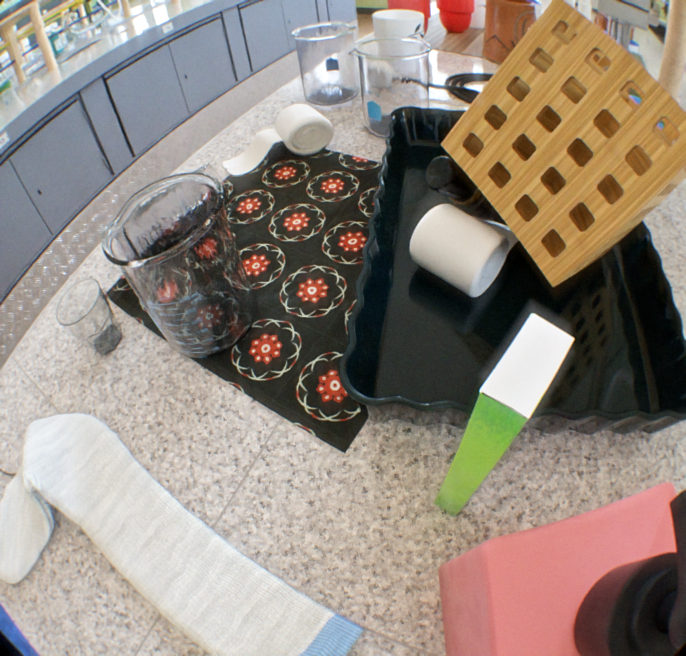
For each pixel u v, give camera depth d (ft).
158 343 1.045
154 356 1.021
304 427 0.876
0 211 3.567
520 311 0.973
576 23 0.562
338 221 1.243
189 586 0.656
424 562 0.688
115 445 0.848
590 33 0.551
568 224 0.741
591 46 0.563
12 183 3.598
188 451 0.862
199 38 5.315
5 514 0.720
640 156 0.626
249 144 1.595
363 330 0.868
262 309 1.074
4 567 0.626
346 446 0.843
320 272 1.129
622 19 1.292
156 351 1.030
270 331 1.031
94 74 3.962
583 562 0.305
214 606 0.631
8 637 0.510
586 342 0.902
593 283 1.003
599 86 0.588
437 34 2.385
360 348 0.824
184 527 0.732
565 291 0.996
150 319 1.093
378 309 0.973
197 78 5.716
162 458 0.854
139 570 0.671
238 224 1.285
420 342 0.948
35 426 0.815
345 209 1.274
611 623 0.199
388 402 0.725
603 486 0.715
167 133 5.770
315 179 1.385
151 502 0.765
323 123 1.383
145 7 7.297
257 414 0.906
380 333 0.964
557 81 0.651
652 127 0.540
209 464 0.842
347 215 1.256
